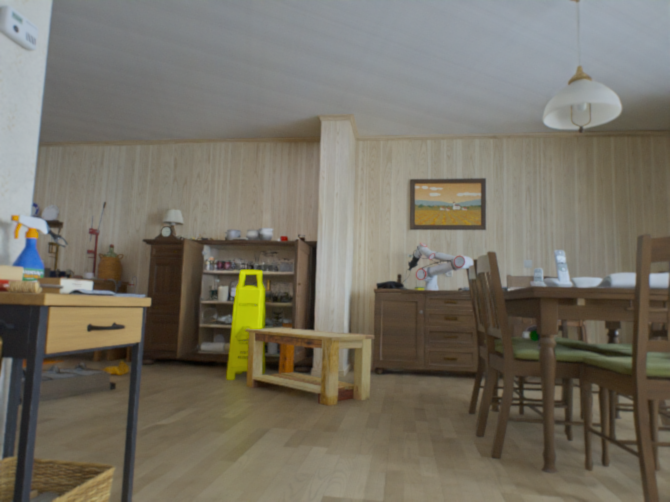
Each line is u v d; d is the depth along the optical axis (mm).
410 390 3901
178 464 1959
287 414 2914
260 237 5013
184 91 4416
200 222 5606
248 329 3885
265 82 4188
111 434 2367
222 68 3962
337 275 4689
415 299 4753
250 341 3875
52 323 1034
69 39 3588
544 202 5100
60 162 5946
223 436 2391
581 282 2433
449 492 1746
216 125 5238
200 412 2897
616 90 4141
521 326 3564
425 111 4701
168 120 5135
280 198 5505
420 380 4464
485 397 2547
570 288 1995
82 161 5905
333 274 4696
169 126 5310
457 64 3783
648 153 5012
